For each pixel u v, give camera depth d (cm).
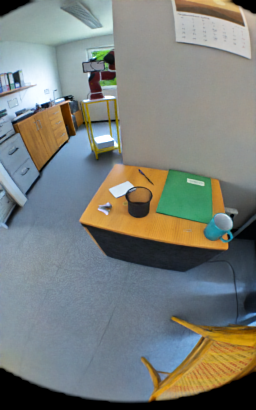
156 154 72.6
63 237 109.8
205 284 76.7
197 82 38.6
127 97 52.2
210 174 71.6
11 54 71.4
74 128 264.4
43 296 70.4
